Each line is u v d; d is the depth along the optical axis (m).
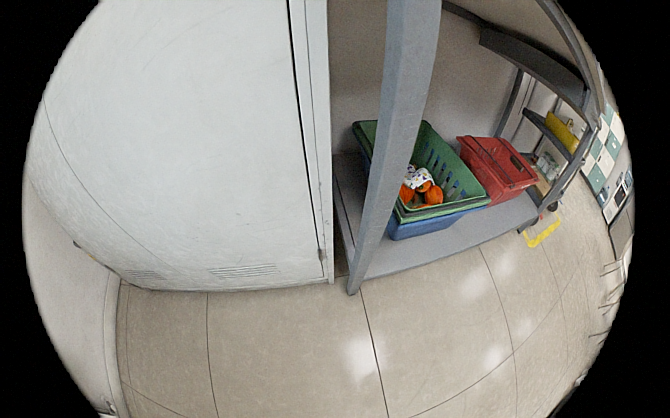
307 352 0.513
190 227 0.280
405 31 0.081
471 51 0.454
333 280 0.624
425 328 0.534
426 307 0.580
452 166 0.519
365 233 0.283
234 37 0.102
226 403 0.361
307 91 0.158
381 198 0.216
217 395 0.375
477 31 0.368
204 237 0.310
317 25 0.109
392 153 0.165
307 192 0.267
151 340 0.451
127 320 0.470
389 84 0.125
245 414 0.344
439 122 0.753
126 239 0.268
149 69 0.089
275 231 0.331
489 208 0.600
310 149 0.212
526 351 0.339
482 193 0.411
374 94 0.629
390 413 0.352
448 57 0.495
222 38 0.099
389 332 0.542
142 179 0.180
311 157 0.221
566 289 0.414
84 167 0.113
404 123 0.141
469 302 0.562
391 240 0.547
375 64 0.533
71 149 0.076
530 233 0.702
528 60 0.214
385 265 0.502
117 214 0.208
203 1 0.063
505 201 0.609
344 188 0.676
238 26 0.095
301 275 0.533
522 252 0.645
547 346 0.285
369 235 0.283
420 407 0.347
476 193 0.434
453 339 0.488
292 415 0.363
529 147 0.940
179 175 0.196
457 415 0.277
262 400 0.392
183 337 0.499
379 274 0.488
